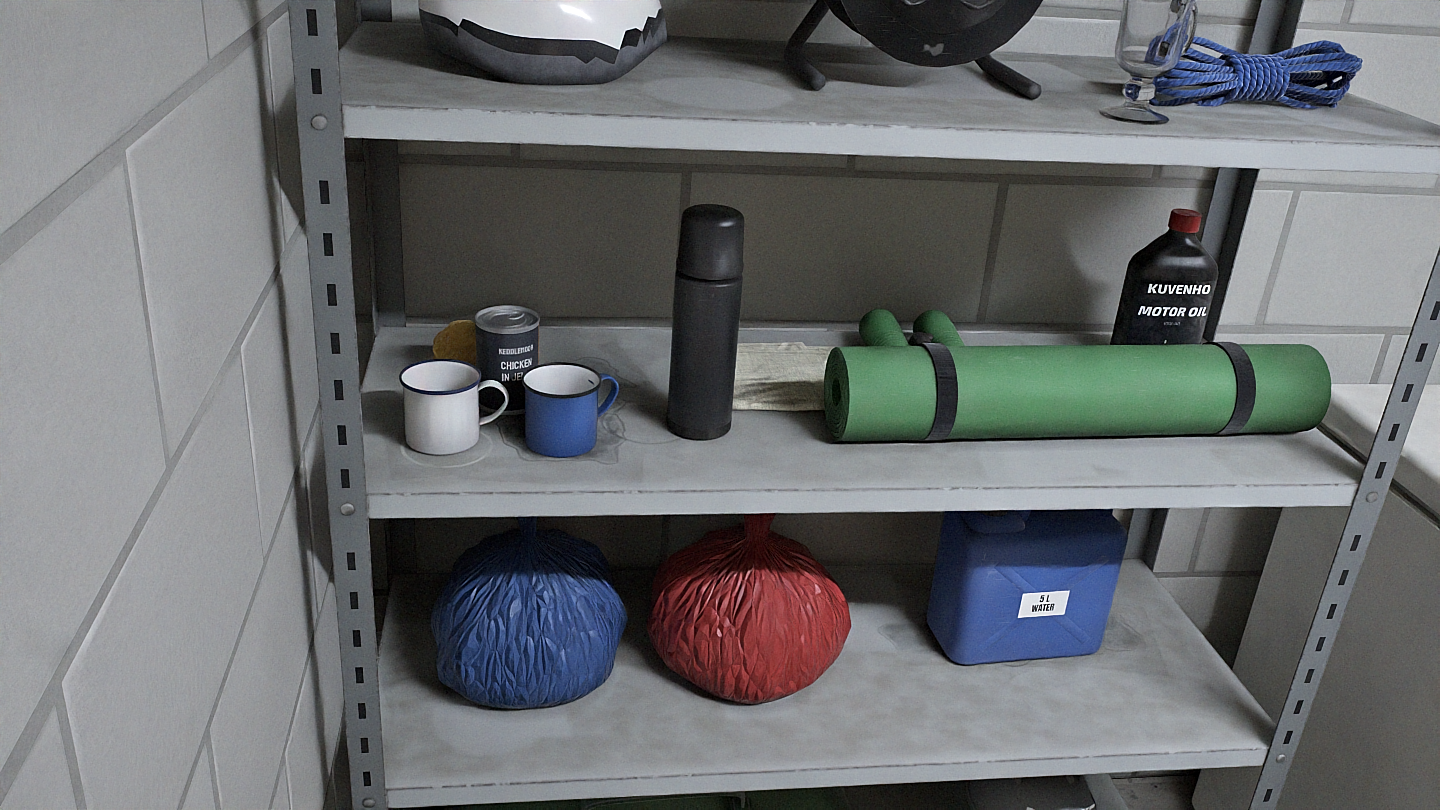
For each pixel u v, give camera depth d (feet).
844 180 5.508
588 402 4.398
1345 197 5.902
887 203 5.585
